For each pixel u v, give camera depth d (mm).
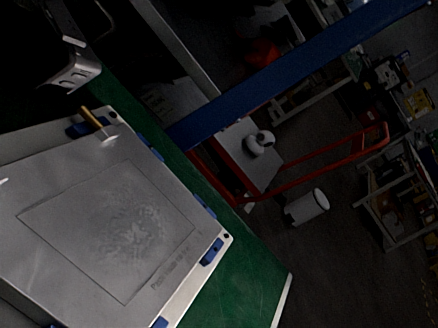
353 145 1976
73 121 383
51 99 383
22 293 257
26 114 350
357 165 5646
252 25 895
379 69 8495
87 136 372
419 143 9007
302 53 542
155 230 390
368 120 8601
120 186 377
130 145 418
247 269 536
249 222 2223
